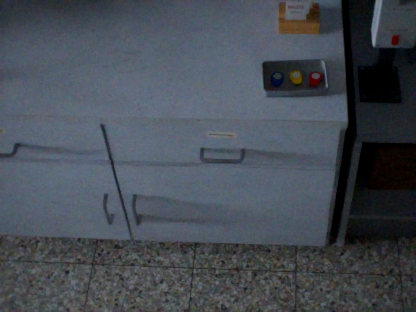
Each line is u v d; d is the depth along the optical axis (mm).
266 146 1687
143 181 1824
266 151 1702
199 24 1800
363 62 1819
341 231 2061
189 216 1941
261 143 1679
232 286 2064
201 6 1841
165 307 2033
